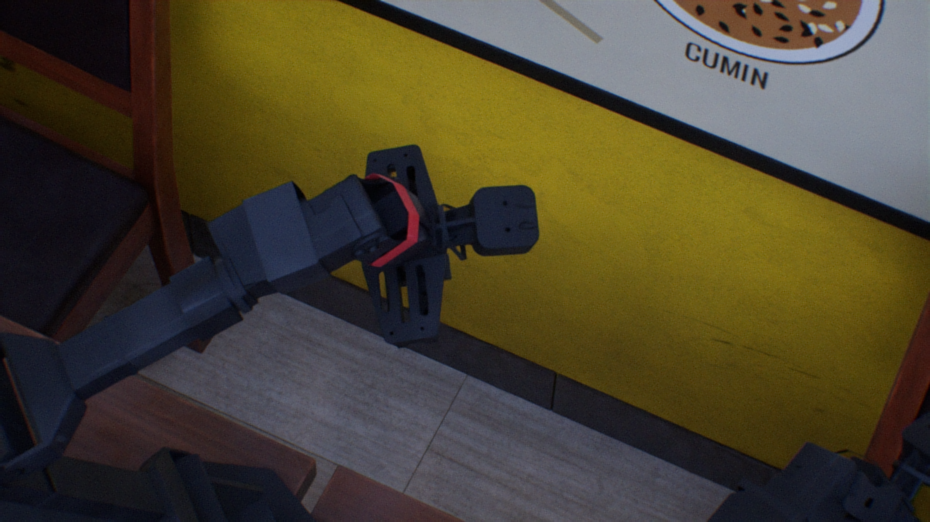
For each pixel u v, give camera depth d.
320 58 2.481
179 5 2.527
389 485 2.839
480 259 2.677
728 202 2.341
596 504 2.832
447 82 2.403
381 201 1.599
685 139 2.244
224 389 2.906
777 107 2.137
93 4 2.349
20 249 2.474
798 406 2.611
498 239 1.606
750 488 1.585
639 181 2.387
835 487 1.565
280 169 2.725
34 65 2.498
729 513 1.577
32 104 2.888
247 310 1.563
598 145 2.368
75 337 1.575
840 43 2.017
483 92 2.387
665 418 2.784
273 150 2.695
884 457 2.259
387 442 2.871
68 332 2.504
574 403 2.850
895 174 2.135
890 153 2.112
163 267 2.707
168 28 2.363
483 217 1.608
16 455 1.549
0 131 2.557
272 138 2.673
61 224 2.492
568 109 2.340
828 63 2.048
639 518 2.823
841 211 2.261
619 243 2.505
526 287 2.681
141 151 2.493
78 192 2.515
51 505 1.685
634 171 2.376
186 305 1.556
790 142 2.172
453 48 2.346
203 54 2.590
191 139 2.767
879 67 2.018
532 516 2.821
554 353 2.781
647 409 2.787
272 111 2.622
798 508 1.557
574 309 2.670
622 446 2.876
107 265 2.524
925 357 2.126
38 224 2.492
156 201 2.558
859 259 2.314
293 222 1.551
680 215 2.403
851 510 1.578
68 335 2.508
